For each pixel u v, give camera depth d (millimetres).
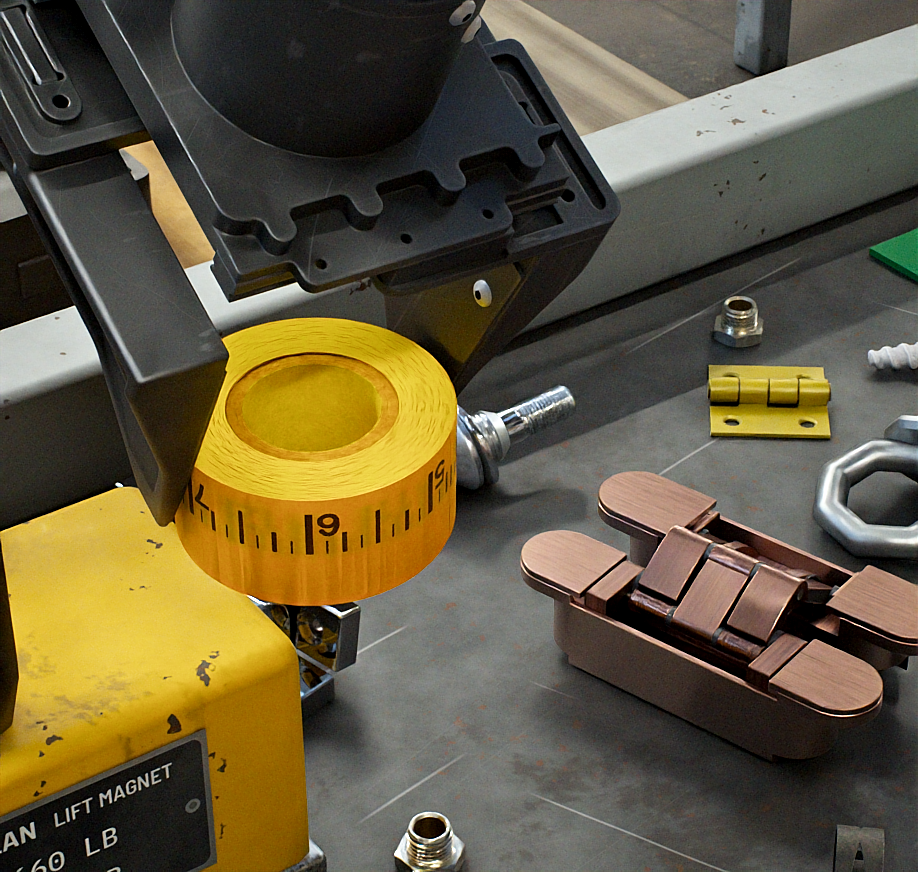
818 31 2544
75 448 794
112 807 598
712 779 693
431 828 666
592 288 896
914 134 958
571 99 2117
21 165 501
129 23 496
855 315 898
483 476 798
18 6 512
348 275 488
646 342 885
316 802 687
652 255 906
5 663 563
